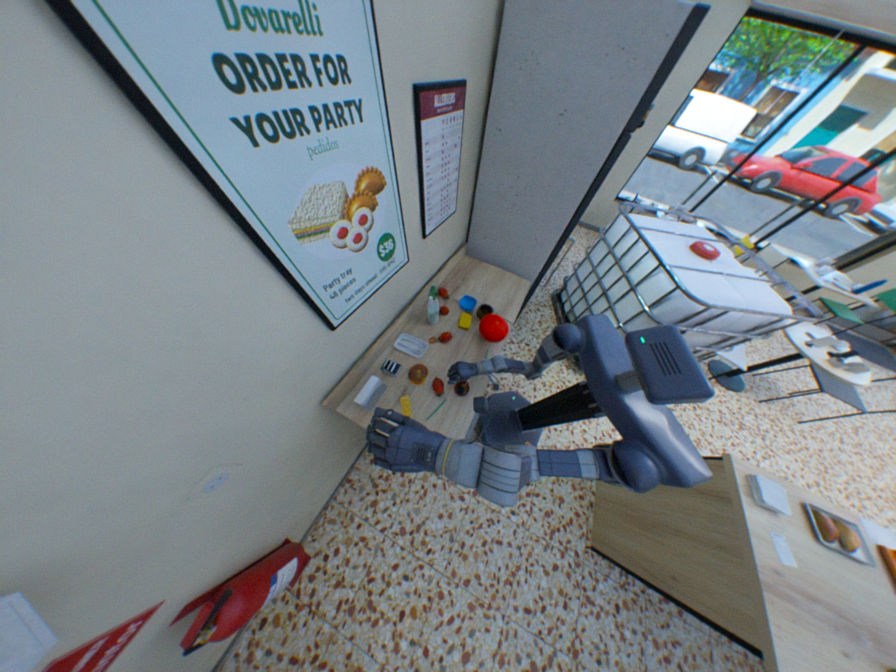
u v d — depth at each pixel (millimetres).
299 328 529
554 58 678
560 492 1493
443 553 1244
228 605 623
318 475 994
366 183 501
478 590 1176
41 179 185
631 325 1441
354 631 1038
